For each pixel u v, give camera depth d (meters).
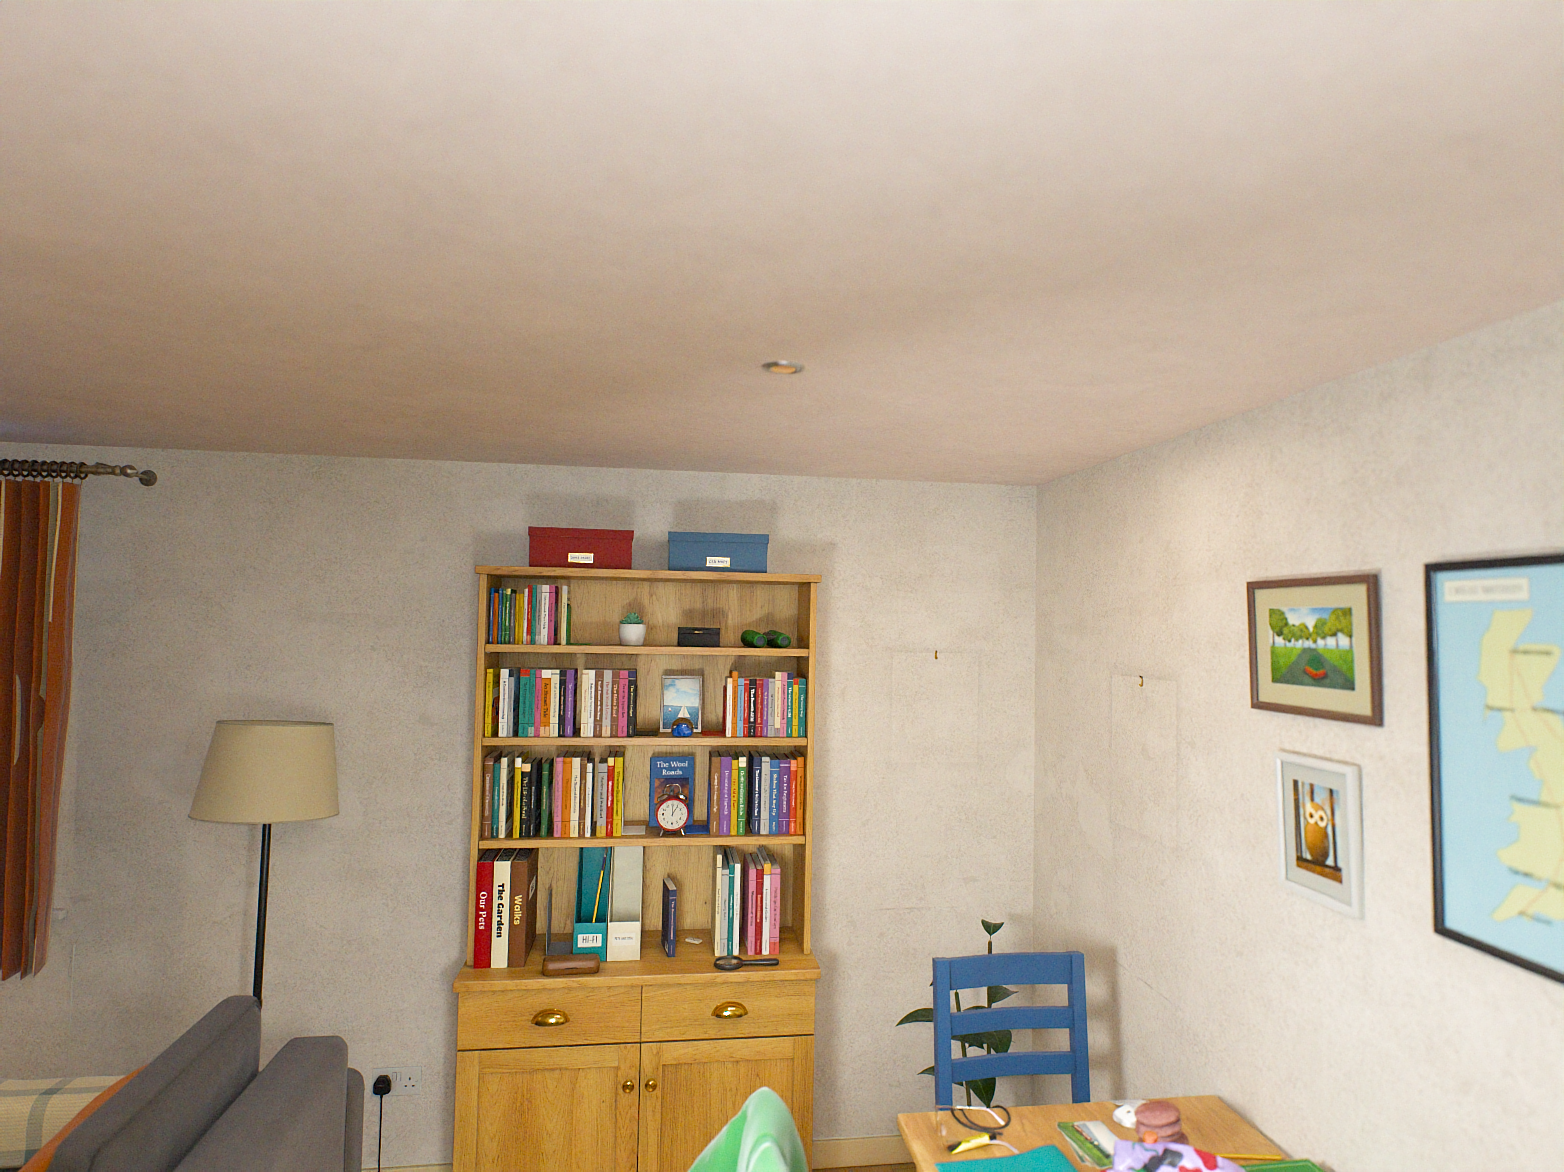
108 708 2.778
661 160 0.996
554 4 0.747
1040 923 3.110
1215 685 2.169
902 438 2.454
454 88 0.868
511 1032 2.533
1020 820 3.178
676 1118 2.596
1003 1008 2.366
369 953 2.858
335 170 1.033
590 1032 2.563
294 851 2.838
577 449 2.705
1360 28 0.757
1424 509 1.588
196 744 2.809
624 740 2.720
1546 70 0.808
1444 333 1.516
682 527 3.049
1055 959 2.391
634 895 2.939
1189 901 2.252
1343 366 1.714
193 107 0.910
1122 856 2.578
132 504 2.809
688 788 2.907
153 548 2.813
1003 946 3.152
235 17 0.771
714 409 2.161
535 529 2.707
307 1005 2.826
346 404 2.183
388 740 2.890
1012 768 3.181
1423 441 1.593
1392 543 1.655
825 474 3.070
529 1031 2.540
